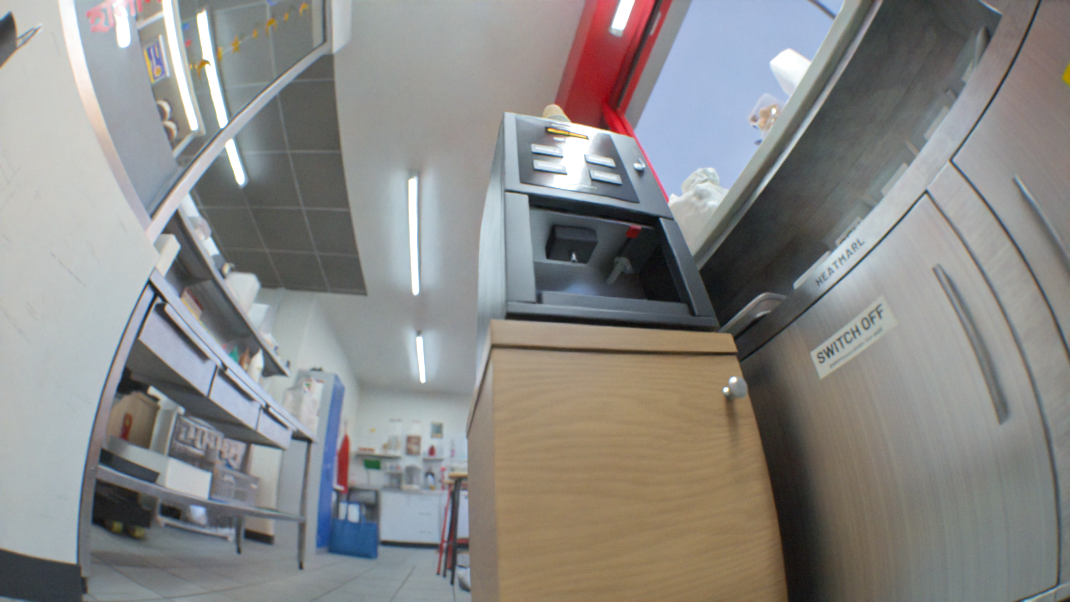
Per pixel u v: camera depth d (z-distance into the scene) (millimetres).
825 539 329
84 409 337
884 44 270
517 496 351
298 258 3226
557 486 365
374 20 1586
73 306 325
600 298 535
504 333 458
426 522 4524
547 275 759
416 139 2349
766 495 397
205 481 858
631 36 1560
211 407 1070
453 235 3188
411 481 4980
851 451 334
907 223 277
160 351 674
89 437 337
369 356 5066
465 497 4855
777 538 360
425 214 2953
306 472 1863
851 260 371
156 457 669
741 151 2199
